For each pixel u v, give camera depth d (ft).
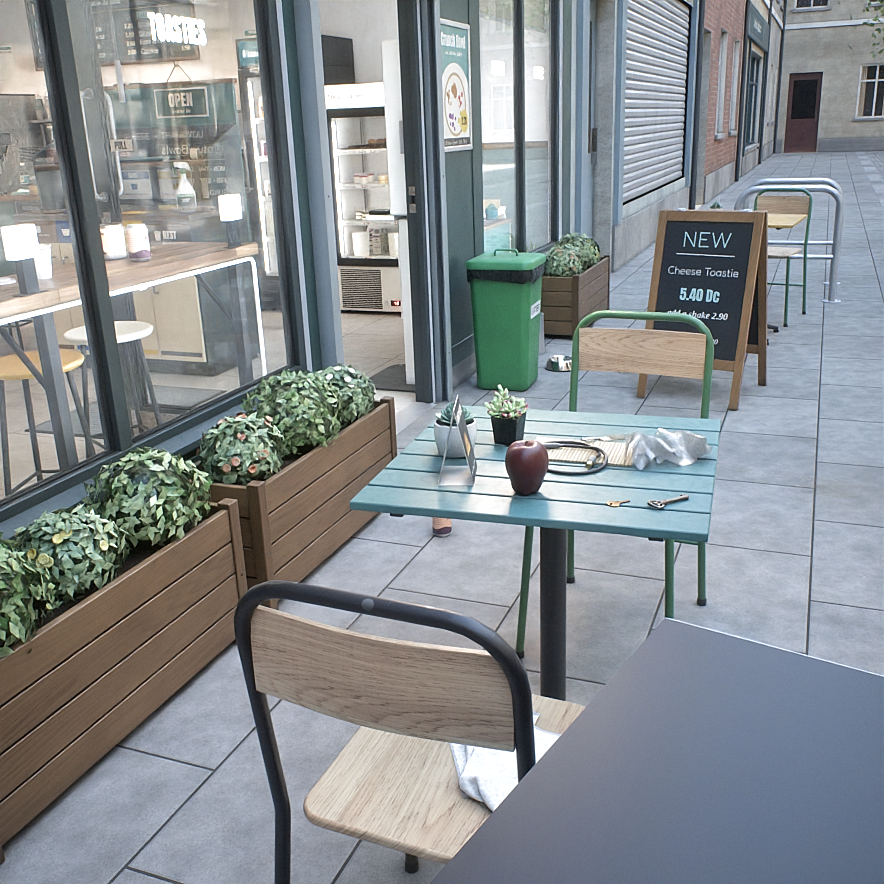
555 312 19.439
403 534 10.555
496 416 6.108
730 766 2.486
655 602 8.862
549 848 2.231
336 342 11.640
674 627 3.172
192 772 6.760
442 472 5.686
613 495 5.242
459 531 10.575
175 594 7.448
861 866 2.142
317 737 7.093
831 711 2.697
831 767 2.467
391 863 5.853
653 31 31.706
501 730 3.383
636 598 8.950
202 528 7.710
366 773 4.396
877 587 8.975
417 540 10.389
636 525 4.846
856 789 2.384
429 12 13.702
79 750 6.573
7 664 5.894
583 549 10.011
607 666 7.860
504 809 2.364
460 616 3.258
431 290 14.940
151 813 6.368
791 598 8.836
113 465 7.459
